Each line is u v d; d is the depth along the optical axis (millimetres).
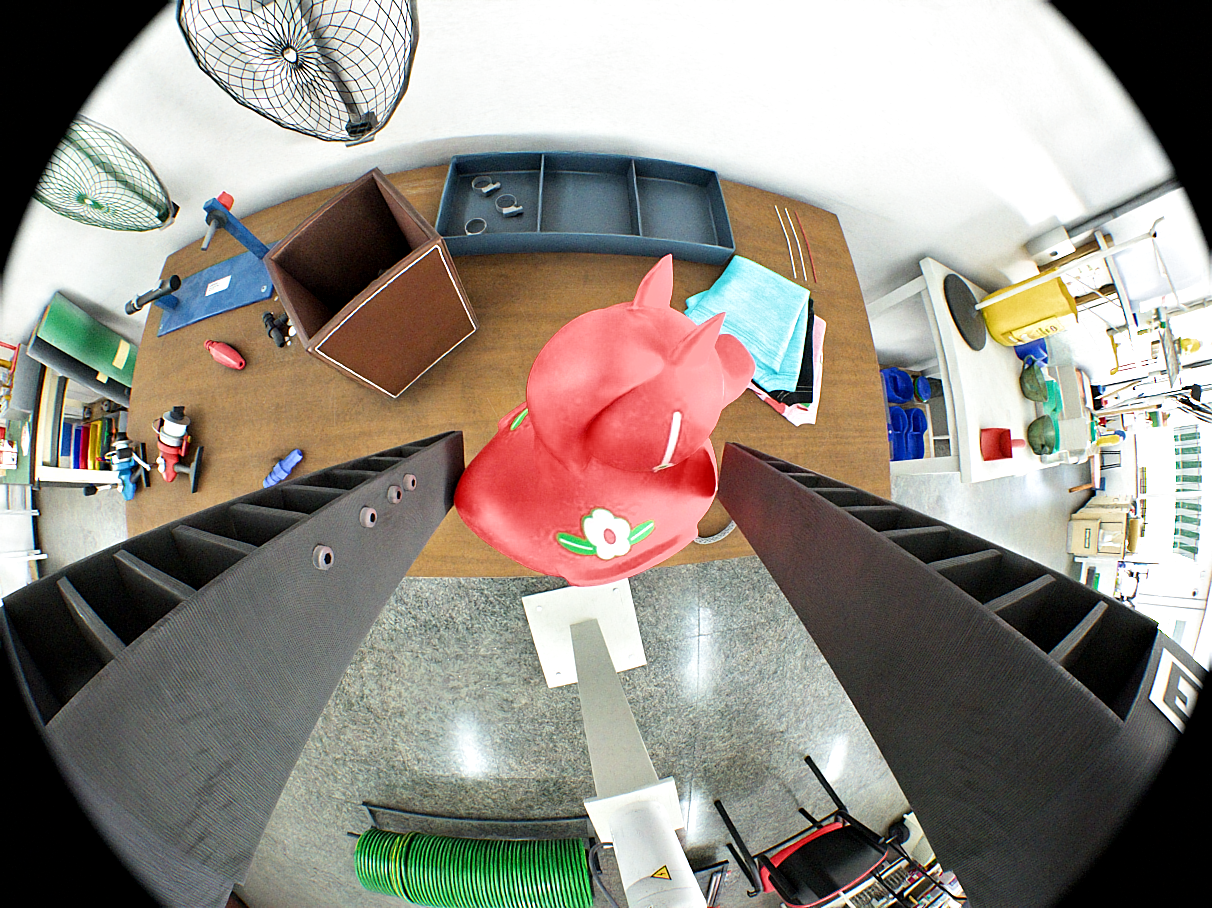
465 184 376
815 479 78
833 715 1348
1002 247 413
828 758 1335
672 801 400
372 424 346
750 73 255
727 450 109
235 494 306
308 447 331
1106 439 827
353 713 1022
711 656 1268
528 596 1169
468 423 364
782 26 175
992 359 548
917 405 1244
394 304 231
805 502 65
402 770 1028
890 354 1227
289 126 189
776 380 403
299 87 172
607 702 683
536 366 70
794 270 443
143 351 267
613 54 245
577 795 1138
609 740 552
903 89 200
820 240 462
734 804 1238
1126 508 1349
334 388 340
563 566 102
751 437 413
